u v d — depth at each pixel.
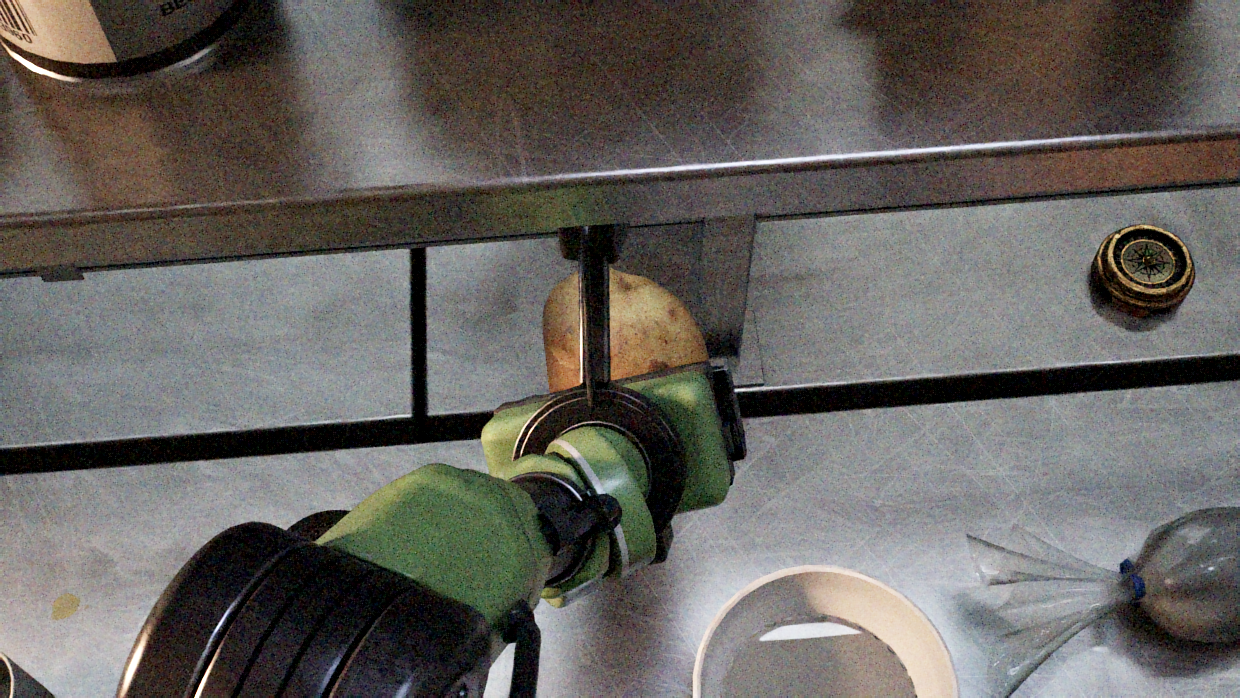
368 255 0.981
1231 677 0.823
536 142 0.483
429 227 0.491
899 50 0.500
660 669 0.833
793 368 0.930
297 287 0.970
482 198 0.479
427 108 0.492
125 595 0.862
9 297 0.970
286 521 0.884
